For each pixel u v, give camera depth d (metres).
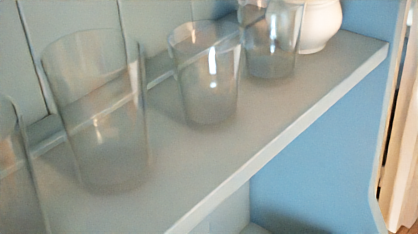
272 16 0.507
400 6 0.507
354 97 0.595
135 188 0.380
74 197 0.376
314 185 0.711
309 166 0.700
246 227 0.846
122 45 0.502
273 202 0.790
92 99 0.479
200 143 0.417
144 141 0.424
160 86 0.490
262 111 0.447
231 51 0.535
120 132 0.436
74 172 0.398
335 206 0.704
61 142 0.429
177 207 0.362
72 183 0.388
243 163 0.395
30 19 0.417
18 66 0.424
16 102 0.435
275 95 0.466
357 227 0.696
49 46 0.439
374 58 0.515
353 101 0.598
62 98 0.470
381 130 0.601
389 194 1.897
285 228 0.802
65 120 0.454
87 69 0.480
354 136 0.623
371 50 0.520
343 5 0.546
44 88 0.451
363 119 0.602
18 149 0.425
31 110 0.449
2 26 0.401
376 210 0.670
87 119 0.443
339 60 0.508
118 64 0.507
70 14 0.444
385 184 1.887
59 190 0.383
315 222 0.748
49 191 0.383
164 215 0.356
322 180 0.696
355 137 0.622
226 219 0.788
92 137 0.432
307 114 0.444
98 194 0.377
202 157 0.403
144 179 0.387
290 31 0.497
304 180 0.720
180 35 0.560
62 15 0.438
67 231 0.350
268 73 0.497
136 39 0.513
